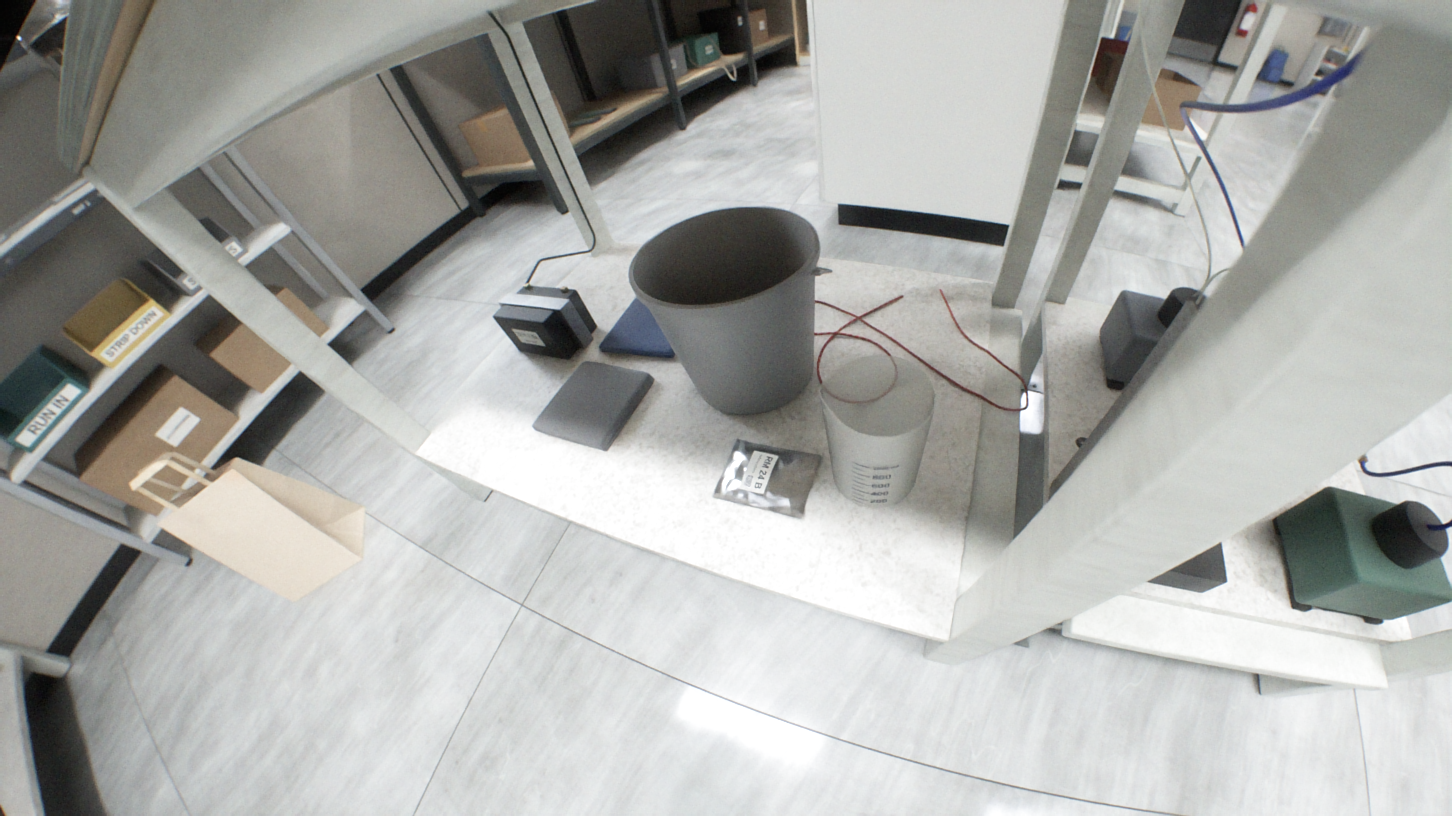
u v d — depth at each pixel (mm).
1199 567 373
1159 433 136
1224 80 3376
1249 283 97
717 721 563
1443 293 52
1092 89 1512
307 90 101
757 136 1950
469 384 745
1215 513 132
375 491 826
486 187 1724
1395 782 387
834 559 496
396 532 761
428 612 660
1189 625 396
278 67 88
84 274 527
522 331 694
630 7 2104
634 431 625
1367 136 57
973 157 1031
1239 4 3377
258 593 673
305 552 639
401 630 639
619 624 649
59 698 457
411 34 79
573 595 679
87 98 93
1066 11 392
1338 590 317
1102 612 417
